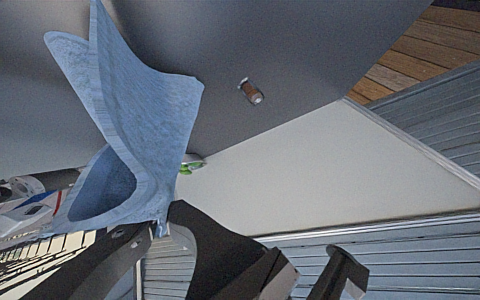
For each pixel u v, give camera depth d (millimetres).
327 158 496
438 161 362
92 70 51
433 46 481
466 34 448
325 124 536
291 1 164
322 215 452
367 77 555
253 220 558
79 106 214
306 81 342
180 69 206
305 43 229
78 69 90
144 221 56
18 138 239
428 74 464
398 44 536
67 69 89
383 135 439
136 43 157
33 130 232
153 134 88
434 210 345
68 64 89
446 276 348
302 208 487
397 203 379
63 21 124
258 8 160
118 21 135
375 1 195
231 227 595
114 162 56
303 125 578
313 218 462
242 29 177
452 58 447
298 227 475
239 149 704
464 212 319
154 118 99
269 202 549
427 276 361
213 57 203
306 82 347
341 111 522
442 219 324
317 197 475
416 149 392
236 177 661
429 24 506
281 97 382
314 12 184
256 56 224
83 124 254
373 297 389
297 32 205
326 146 510
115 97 57
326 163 493
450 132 433
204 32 167
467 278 333
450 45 459
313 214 465
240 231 571
